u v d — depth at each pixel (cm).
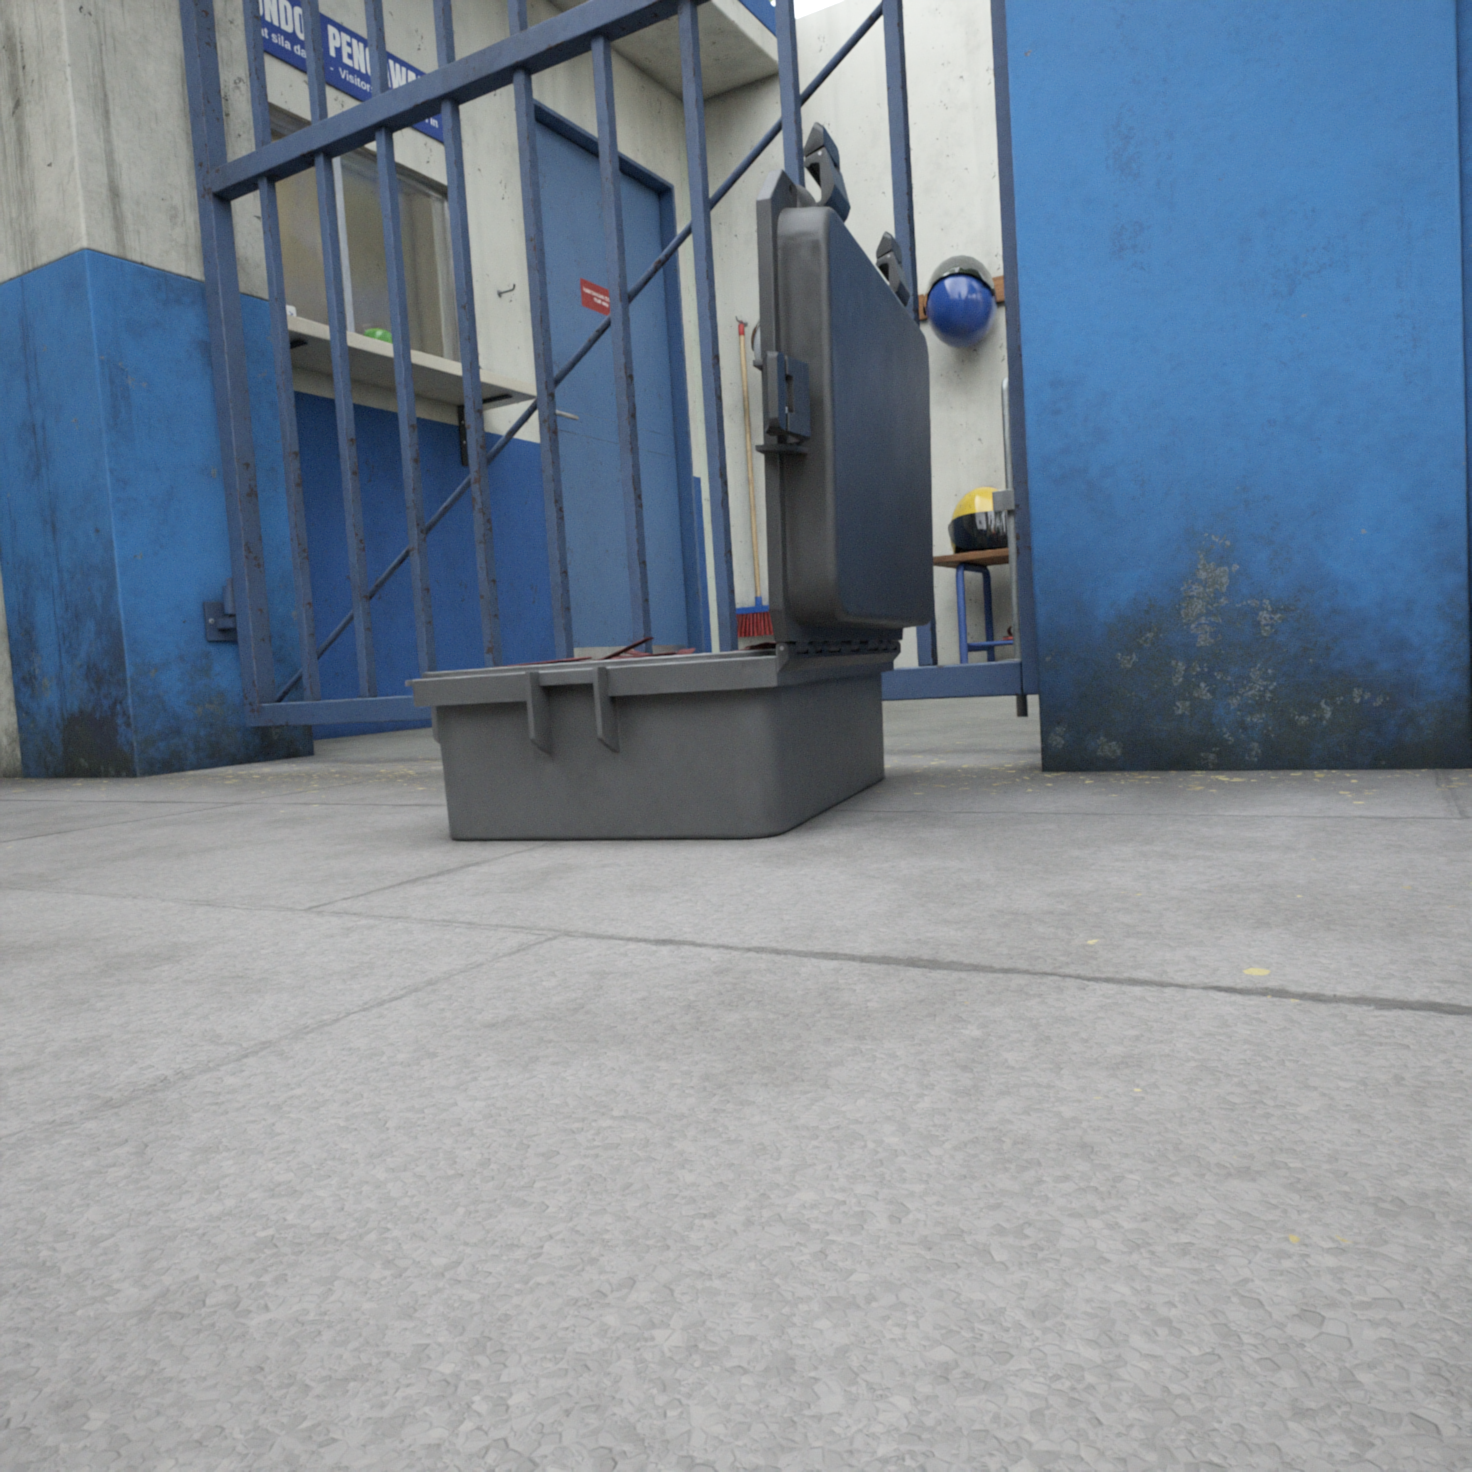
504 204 353.4
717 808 80.1
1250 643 99.9
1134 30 100.3
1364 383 93.8
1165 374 101.5
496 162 350.6
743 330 443.5
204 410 199.4
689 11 141.8
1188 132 98.8
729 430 455.4
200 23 188.3
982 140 394.3
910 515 99.8
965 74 395.3
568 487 387.7
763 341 74.6
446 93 161.8
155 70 193.1
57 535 192.5
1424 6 89.5
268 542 210.3
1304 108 94.2
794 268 74.8
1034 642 125.8
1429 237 90.6
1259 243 96.8
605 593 404.8
